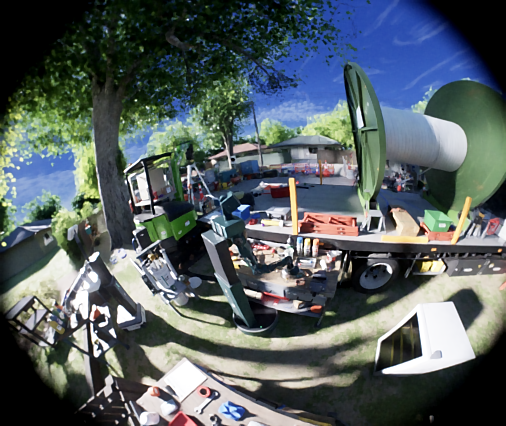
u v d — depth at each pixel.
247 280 1.462
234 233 0.962
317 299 1.113
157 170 2.727
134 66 2.016
